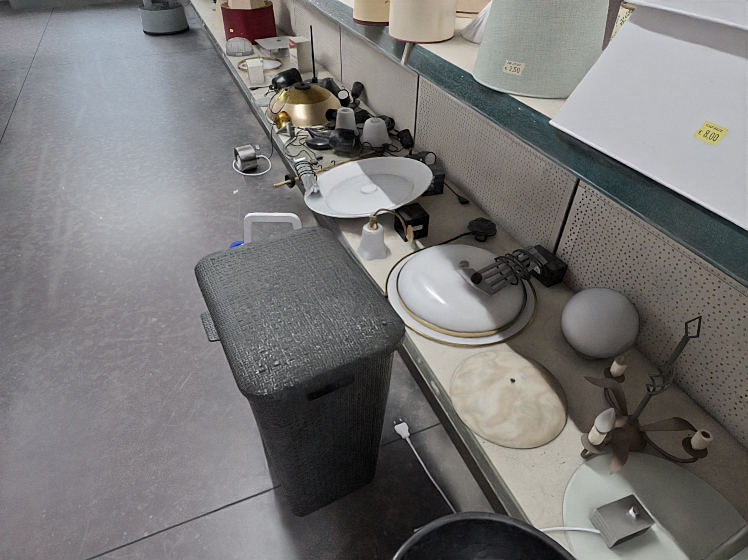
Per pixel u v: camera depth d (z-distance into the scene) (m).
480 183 1.828
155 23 4.454
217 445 1.291
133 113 3.064
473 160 1.833
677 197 0.491
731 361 1.073
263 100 2.692
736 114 0.439
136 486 1.203
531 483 1.023
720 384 1.209
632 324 1.167
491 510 1.162
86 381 1.451
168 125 2.921
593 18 0.641
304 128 2.393
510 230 1.725
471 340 1.330
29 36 4.494
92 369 1.486
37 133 2.825
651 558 0.905
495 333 1.347
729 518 0.961
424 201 1.900
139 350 1.546
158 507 1.164
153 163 2.539
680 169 0.481
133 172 2.462
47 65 3.820
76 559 1.074
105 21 4.955
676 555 0.909
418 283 1.404
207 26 4.054
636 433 1.062
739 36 0.436
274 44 3.377
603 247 1.339
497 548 0.712
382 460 1.260
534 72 0.672
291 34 3.762
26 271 1.849
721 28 0.449
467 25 0.959
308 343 0.799
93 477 1.221
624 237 1.263
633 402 1.181
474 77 0.749
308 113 2.438
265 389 0.742
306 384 0.769
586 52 0.664
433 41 0.905
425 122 2.109
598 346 1.182
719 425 1.132
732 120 0.442
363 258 1.614
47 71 3.705
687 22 0.474
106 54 4.055
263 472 1.233
